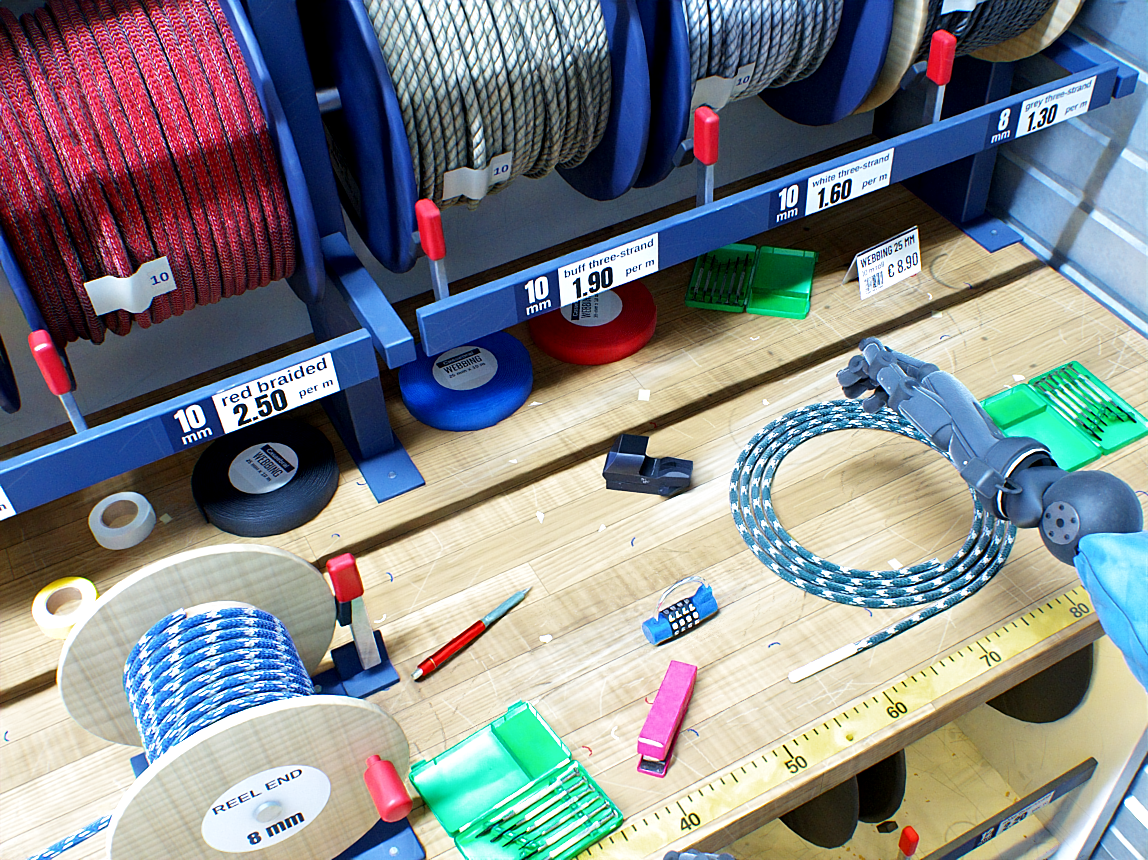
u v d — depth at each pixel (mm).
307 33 1026
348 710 816
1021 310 1362
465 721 1030
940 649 1061
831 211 1501
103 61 846
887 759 1466
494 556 1150
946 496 1180
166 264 892
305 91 955
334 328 1115
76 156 831
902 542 1143
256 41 844
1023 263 1419
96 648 874
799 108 1217
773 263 1433
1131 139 1264
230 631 875
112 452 883
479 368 1292
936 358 1314
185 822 807
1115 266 1353
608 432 1256
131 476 1239
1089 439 1210
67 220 849
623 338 1317
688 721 1022
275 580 920
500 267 1449
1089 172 1334
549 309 1004
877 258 1374
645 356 1333
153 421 883
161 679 854
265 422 1248
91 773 1008
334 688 1050
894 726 1011
